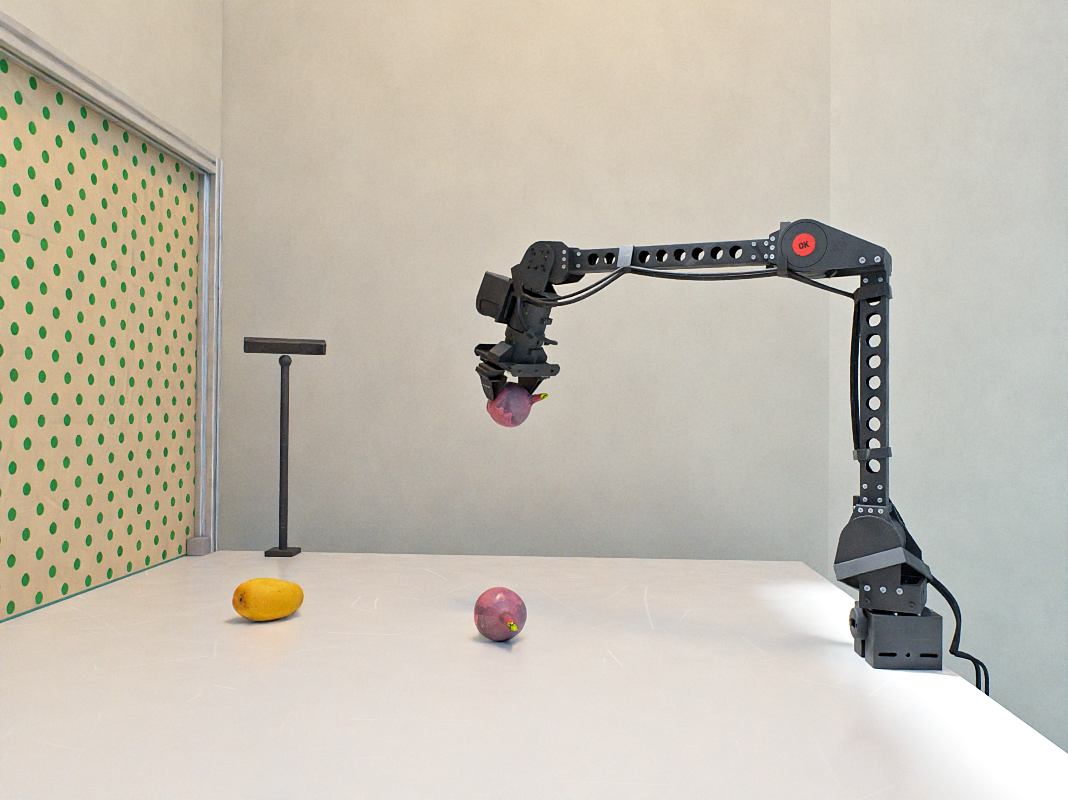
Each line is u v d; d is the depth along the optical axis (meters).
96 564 1.554
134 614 1.364
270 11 2.215
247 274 2.211
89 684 1.021
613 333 2.157
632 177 2.159
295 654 1.154
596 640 1.237
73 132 1.473
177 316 1.852
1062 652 2.089
